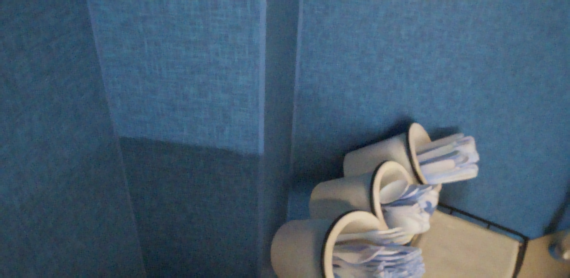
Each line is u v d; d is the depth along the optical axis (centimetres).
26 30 35.0
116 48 45.4
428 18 66.7
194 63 45.0
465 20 66.0
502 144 81.8
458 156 67.0
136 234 60.0
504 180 88.3
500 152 82.9
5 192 34.8
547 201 98.4
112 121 49.9
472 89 71.6
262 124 47.6
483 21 65.7
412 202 61.2
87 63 43.9
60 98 40.3
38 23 36.2
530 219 100.1
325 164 84.1
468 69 70.0
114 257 54.6
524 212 97.6
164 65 45.7
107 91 48.0
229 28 42.4
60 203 42.2
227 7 41.3
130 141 51.8
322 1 67.8
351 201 63.4
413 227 59.8
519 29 67.9
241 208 54.8
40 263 40.3
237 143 49.6
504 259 64.0
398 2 66.1
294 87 76.1
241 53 43.6
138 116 49.7
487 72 70.5
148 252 62.1
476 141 78.8
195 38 43.5
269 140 54.0
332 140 81.0
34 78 36.6
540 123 82.4
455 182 83.1
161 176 54.0
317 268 54.4
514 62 71.4
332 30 70.0
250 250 58.7
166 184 54.6
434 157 69.1
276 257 61.0
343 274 53.0
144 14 43.0
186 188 54.4
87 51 43.6
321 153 82.9
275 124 57.6
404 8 66.4
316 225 58.2
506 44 68.7
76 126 43.3
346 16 68.4
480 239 66.9
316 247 55.0
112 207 52.6
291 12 60.2
